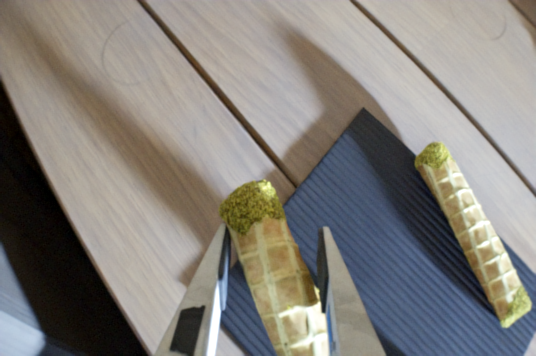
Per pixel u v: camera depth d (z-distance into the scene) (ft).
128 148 1.165
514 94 1.252
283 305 0.613
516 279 0.946
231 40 1.297
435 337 0.980
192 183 1.131
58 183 1.125
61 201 1.109
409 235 1.071
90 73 1.254
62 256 2.286
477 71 1.278
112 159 1.153
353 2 1.372
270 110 1.211
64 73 1.255
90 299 2.327
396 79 1.257
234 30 1.311
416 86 1.250
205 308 0.517
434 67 1.277
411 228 1.077
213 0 1.355
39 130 1.184
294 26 1.319
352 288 0.554
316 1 1.358
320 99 1.227
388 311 1.003
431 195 1.110
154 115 1.202
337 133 1.189
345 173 1.129
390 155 1.149
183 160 1.154
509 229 1.094
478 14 1.366
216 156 1.160
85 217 1.093
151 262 1.055
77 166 1.144
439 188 1.044
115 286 1.031
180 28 1.313
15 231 1.580
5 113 2.912
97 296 2.619
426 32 1.326
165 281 1.039
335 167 1.134
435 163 1.052
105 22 1.325
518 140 1.194
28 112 1.206
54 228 2.562
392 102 1.228
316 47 1.292
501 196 1.129
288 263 0.631
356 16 1.340
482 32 1.337
